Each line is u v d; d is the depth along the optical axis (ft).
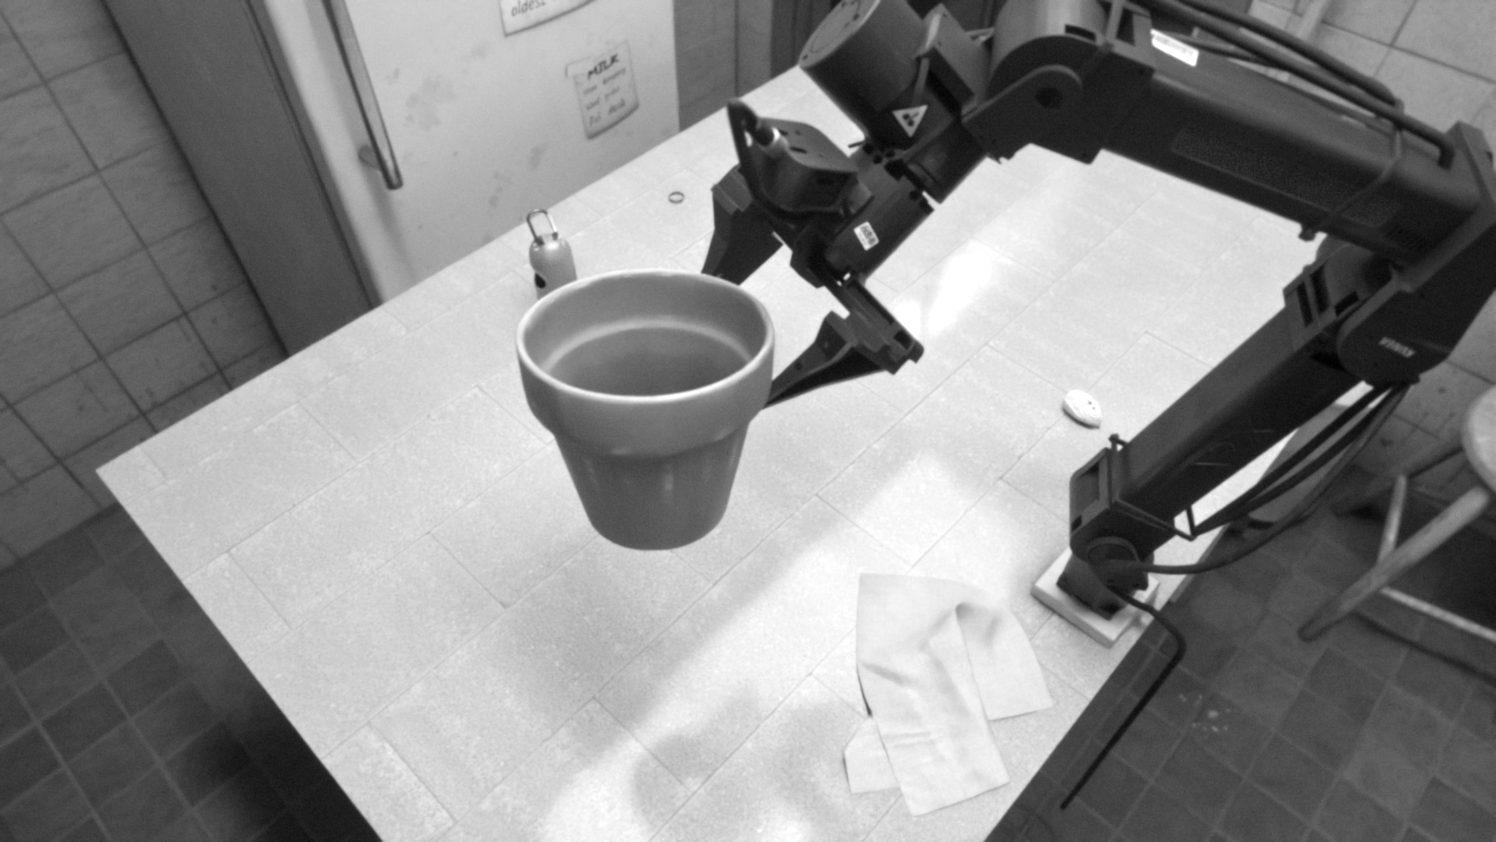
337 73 3.425
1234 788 4.972
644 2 4.314
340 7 3.099
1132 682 5.348
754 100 4.480
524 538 2.939
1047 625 2.756
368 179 3.752
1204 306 3.602
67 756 5.061
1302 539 5.944
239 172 4.554
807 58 1.697
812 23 7.605
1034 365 3.407
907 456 3.145
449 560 2.888
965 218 3.930
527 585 2.834
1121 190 4.052
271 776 5.002
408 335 3.493
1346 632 5.543
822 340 1.765
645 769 2.489
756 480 3.081
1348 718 5.219
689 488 1.754
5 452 5.402
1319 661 5.426
